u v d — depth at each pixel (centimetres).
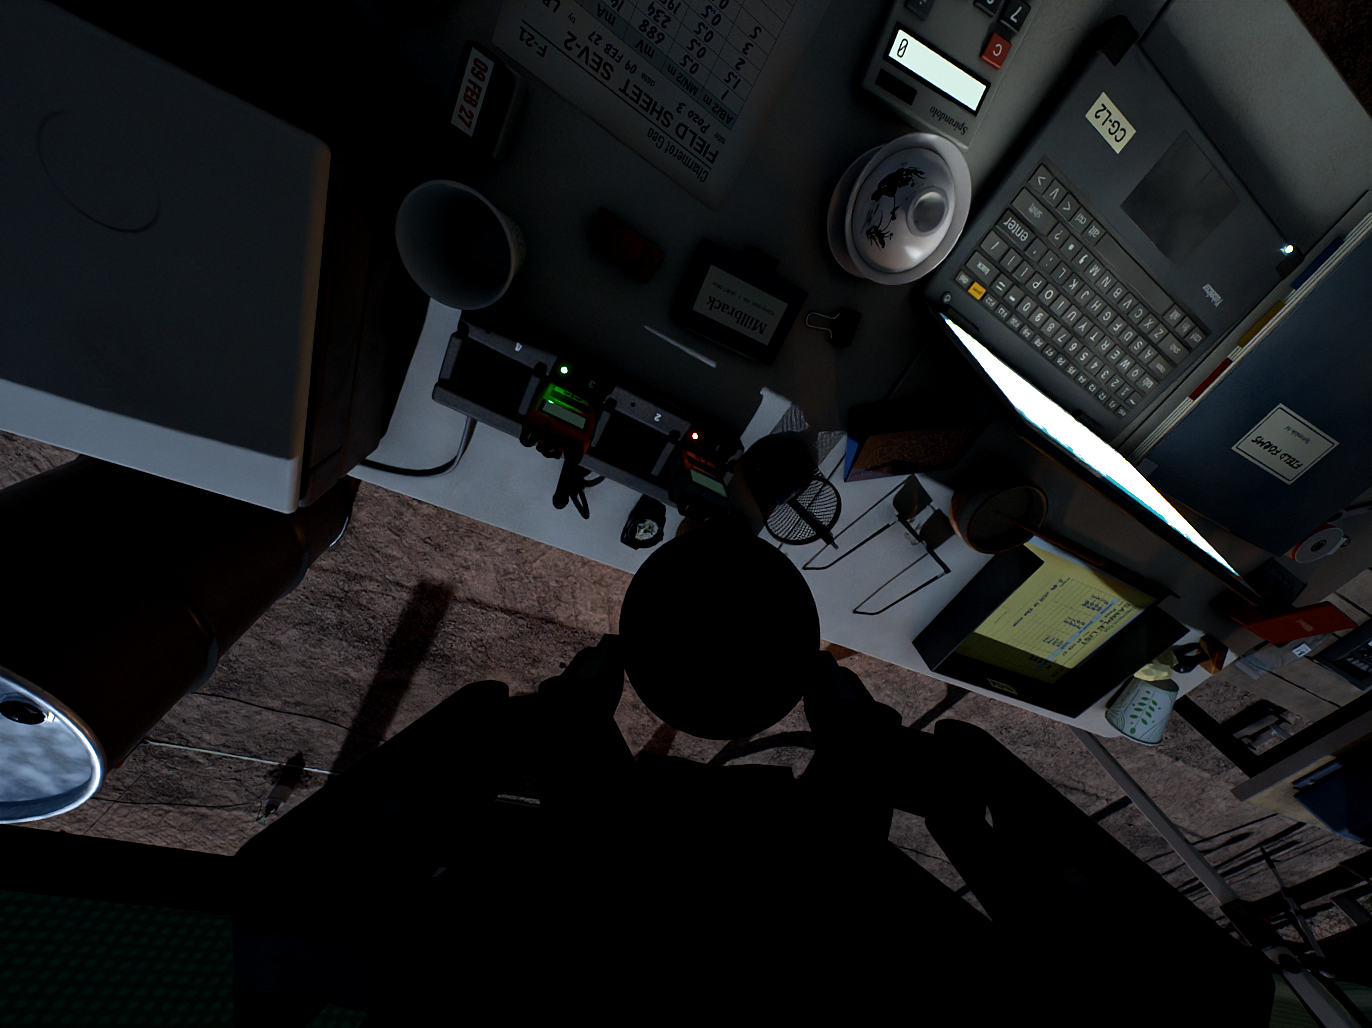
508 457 52.6
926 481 59.0
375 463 51.6
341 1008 27.5
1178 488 57.6
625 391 45.3
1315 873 359.3
